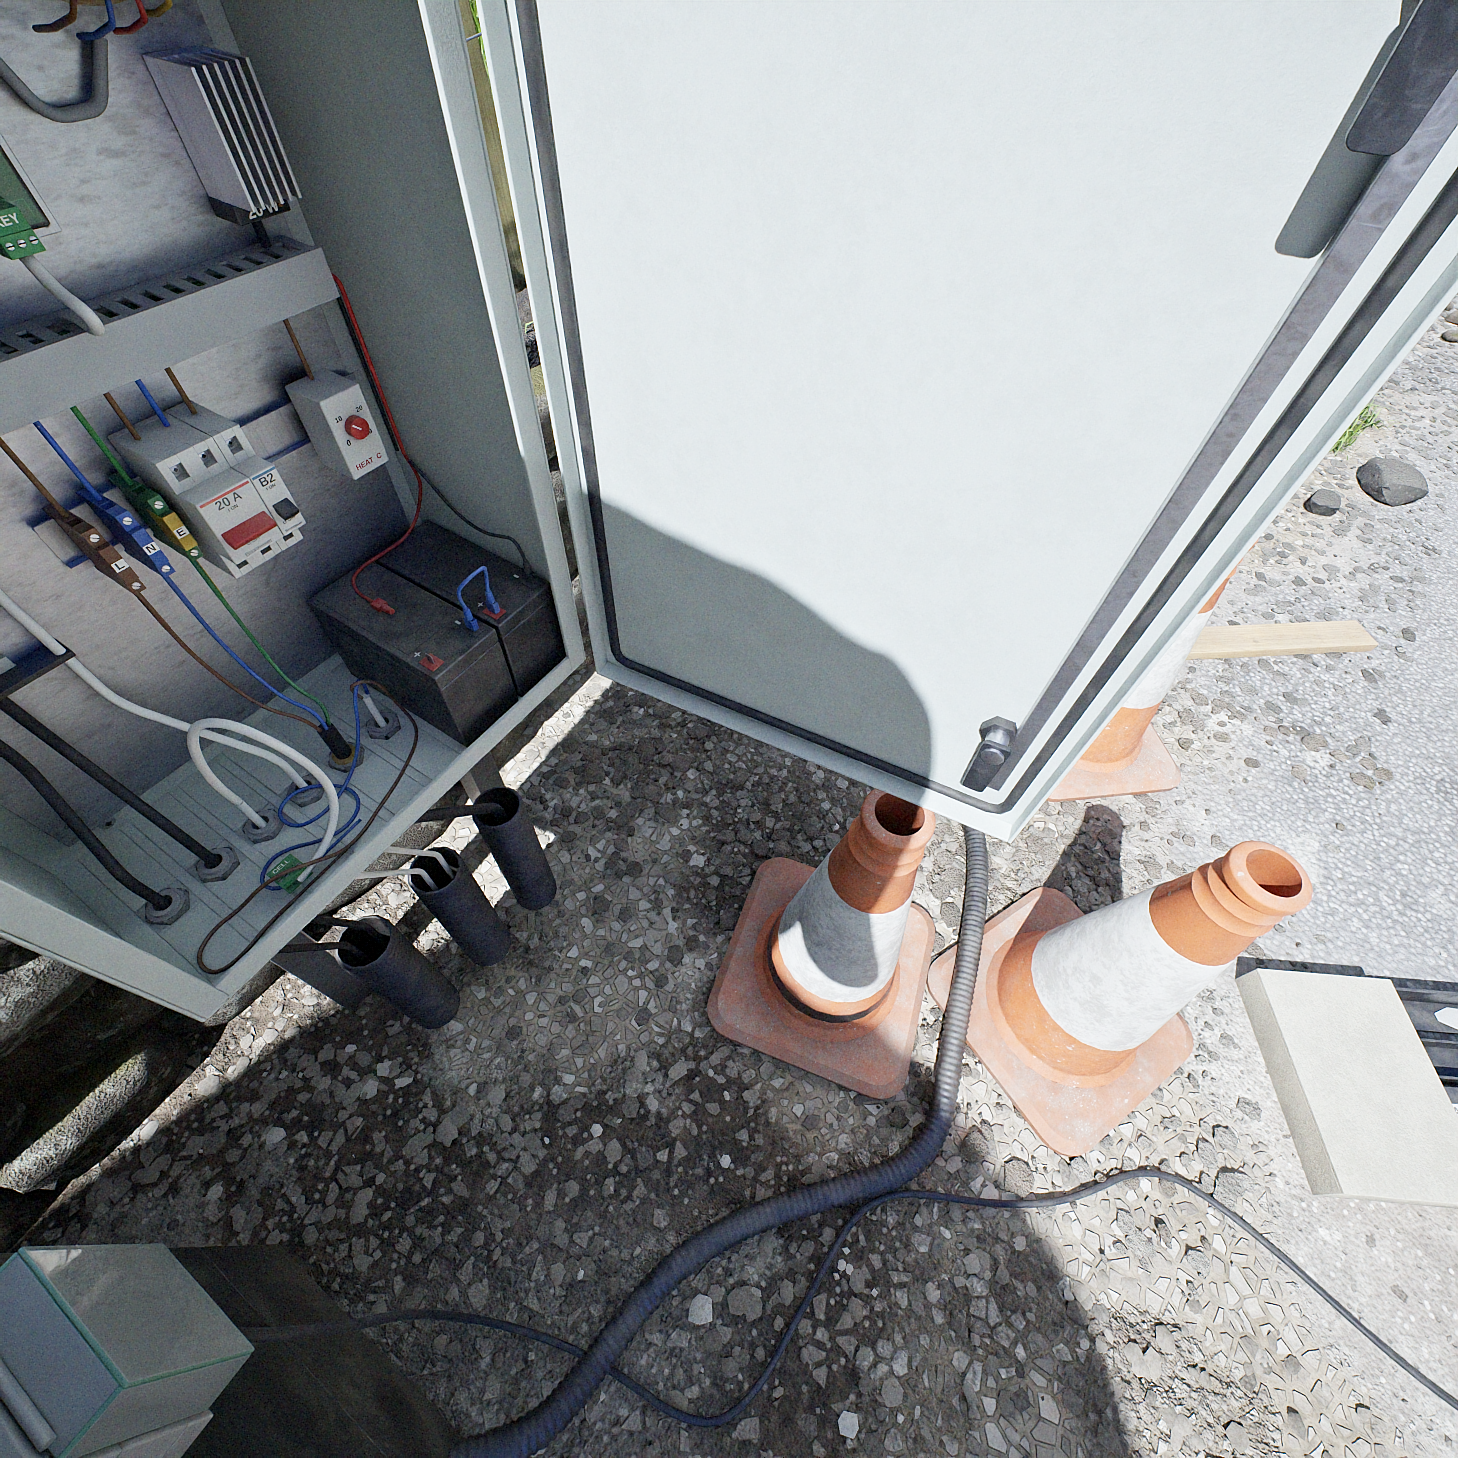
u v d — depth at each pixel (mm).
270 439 488
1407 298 249
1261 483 312
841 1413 721
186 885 515
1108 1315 774
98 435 406
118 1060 807
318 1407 571
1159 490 333
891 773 579
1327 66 220
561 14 300
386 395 546
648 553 526
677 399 415
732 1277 787
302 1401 562
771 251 332
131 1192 808
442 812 737
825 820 1134
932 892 1065
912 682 501
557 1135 859
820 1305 771
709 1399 726
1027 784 516
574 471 491
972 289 307
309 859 530
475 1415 710
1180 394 301
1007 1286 786
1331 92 223
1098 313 293
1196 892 644
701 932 1024
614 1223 808
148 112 362
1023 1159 864
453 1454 613
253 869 524
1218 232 259
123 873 465
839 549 443
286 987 951
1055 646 424
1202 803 1182
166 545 464
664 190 334
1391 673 1382
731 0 272
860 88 274
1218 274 267
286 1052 903
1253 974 968
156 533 443
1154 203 261
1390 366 252
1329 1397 741
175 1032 883
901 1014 934
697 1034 936
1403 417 1996
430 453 568
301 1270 765
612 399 436
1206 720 1293
